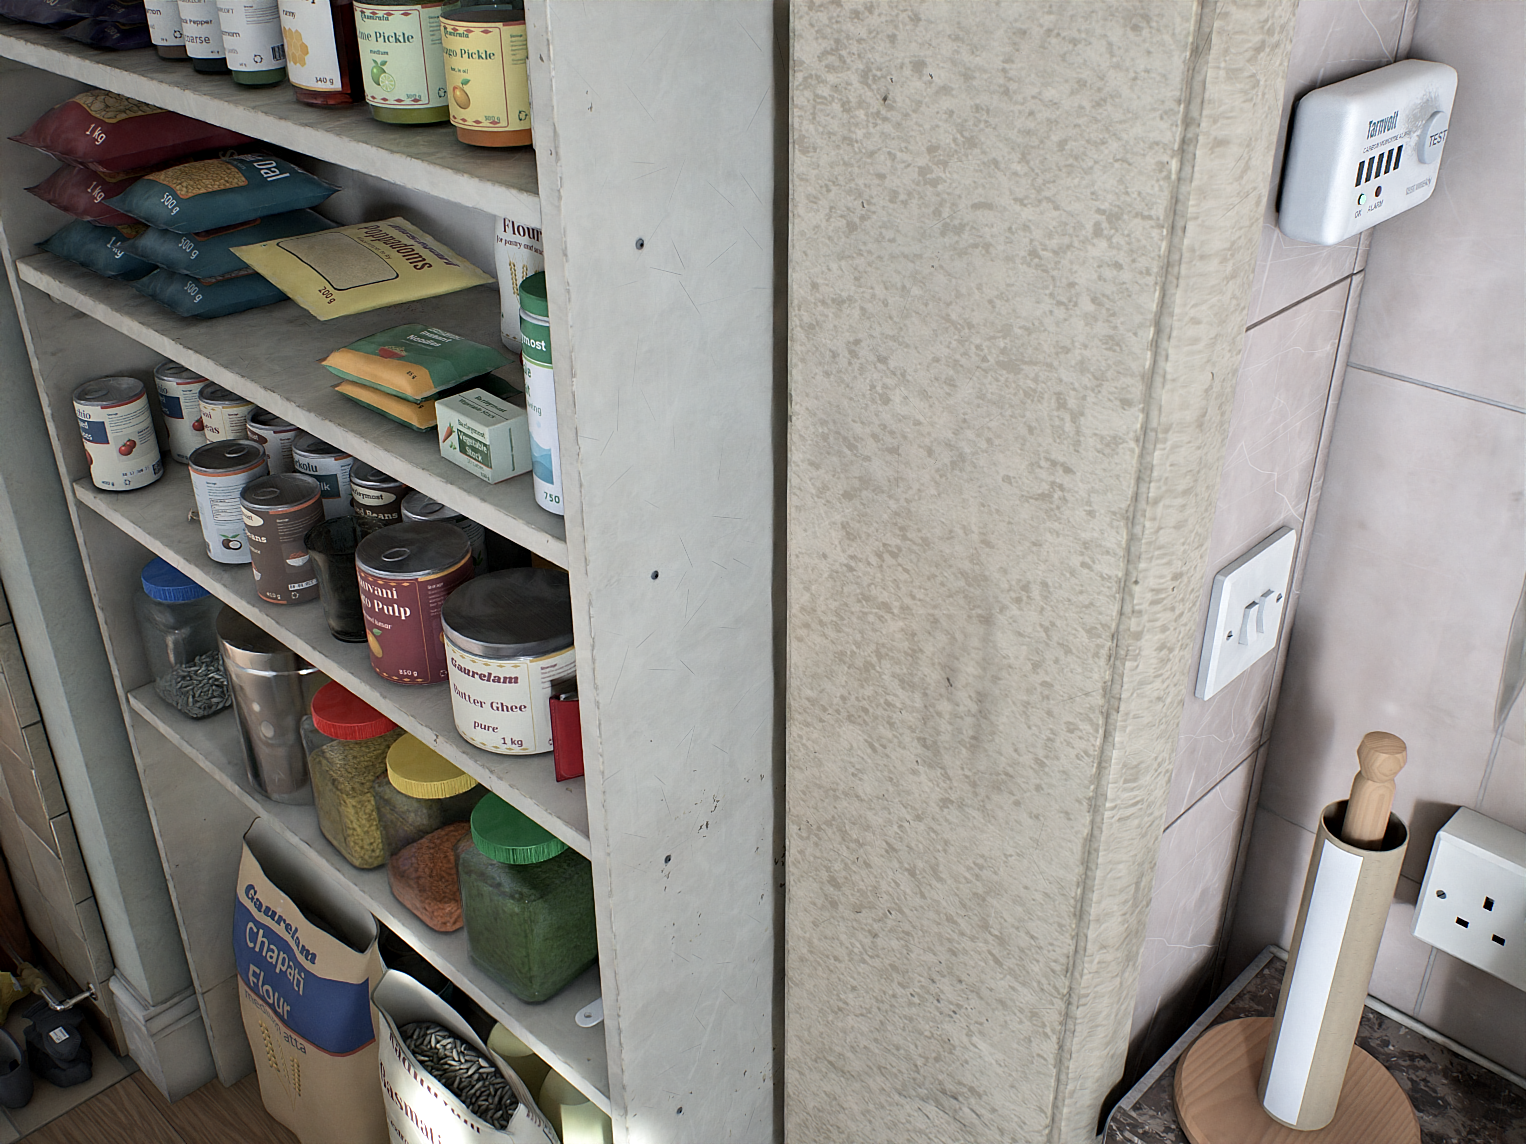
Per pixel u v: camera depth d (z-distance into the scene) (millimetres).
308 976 1891
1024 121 710
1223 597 862
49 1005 2179
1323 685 988
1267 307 787
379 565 1299
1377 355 881
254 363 1319
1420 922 956
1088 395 742
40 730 1960
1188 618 811
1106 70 671
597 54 870
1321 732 1002
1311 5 707
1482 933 927
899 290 803
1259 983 1066
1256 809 1063
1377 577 932
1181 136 660
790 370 893
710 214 981
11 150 1541
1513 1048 986
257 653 1559
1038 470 781
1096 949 899
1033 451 779
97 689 1876
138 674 1857
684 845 1204
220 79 1208
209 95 1156
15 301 1613
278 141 1103
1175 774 925
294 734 1607
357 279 1305
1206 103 650
